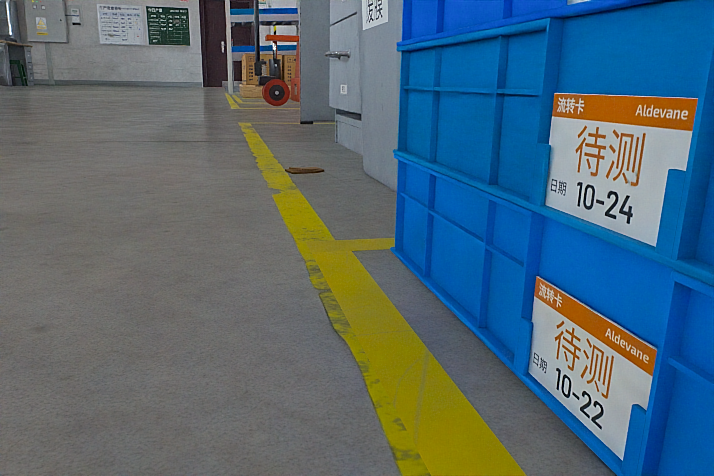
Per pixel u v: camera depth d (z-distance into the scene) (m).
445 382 0.316
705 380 0.190
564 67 0.266
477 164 0.361
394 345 0.360
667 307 0.201
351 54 1.268
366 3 0.915
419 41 0.434
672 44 0.202
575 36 0.257
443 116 0.413
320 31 2.176
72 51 13.266
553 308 0.279
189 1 13.554
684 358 0.204
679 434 0.207
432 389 0.309
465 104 0.375
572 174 0.258
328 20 2.172
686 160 0.195
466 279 0.387
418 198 0.476
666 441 0.214
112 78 13.603
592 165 0.244
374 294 0.446
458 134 0.388
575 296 0.266
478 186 0.343
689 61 0.195
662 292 0.213
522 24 0.286
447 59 0.401
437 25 0.406
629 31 0.223
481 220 0.361
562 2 0.254
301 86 2.212
